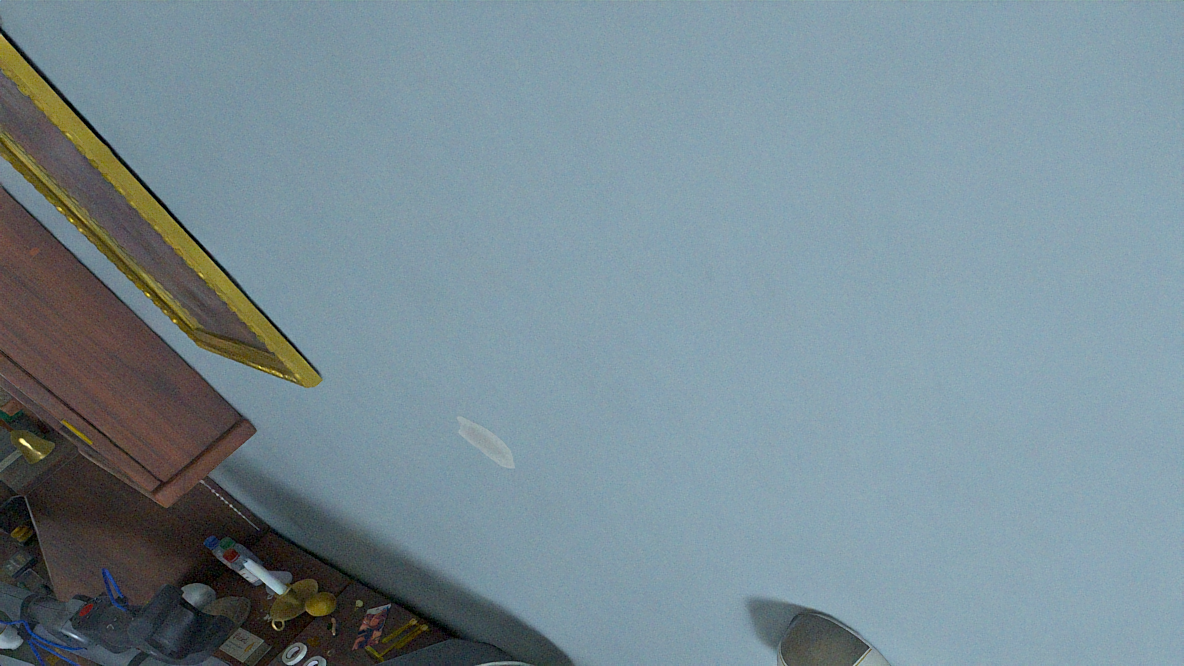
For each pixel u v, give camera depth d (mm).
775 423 400
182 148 549
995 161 233
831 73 240
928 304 287
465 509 856
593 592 824
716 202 307
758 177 286
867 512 415
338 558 1775
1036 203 235
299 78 403
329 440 964
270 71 413
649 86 282
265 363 804
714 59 259
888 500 396
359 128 407
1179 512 296
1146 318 244
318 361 747
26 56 580
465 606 1324
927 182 250
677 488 521
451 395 622
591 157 327
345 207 481
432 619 1674
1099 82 202
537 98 318
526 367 510
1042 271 251
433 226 440
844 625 535
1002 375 293
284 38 384
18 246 928
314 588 1818
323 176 467
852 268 294
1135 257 231
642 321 397
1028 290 260
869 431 363
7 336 944
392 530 1175
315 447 1038
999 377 295
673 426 461
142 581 1897
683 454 481
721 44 254
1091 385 274
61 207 788
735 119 273
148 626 1206
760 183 288
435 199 418
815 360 346
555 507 686
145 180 637
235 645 1760
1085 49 198
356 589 1745
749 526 505
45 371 977
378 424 795
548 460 612
